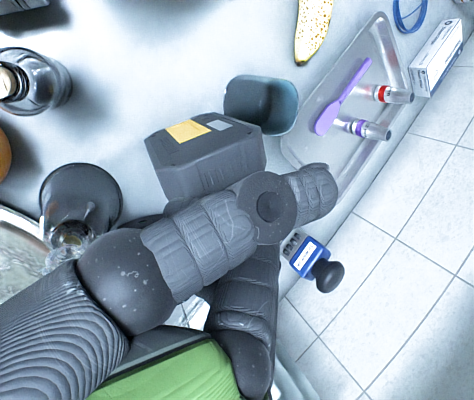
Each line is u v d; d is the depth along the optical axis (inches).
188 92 8.98
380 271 13.85
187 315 12.73
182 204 3.88
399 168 16.35
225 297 2.16
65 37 6.37
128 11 6.92
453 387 8.93
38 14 5.81
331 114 12.34
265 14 9.09
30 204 7.59
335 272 11.52
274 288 2.39
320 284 11.70
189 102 9.15
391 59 13.03
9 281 8.02
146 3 7.07
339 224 17.22
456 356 9.43
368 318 12.91
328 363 12.95
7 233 7.46
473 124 14.04
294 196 2.38
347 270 15.29
